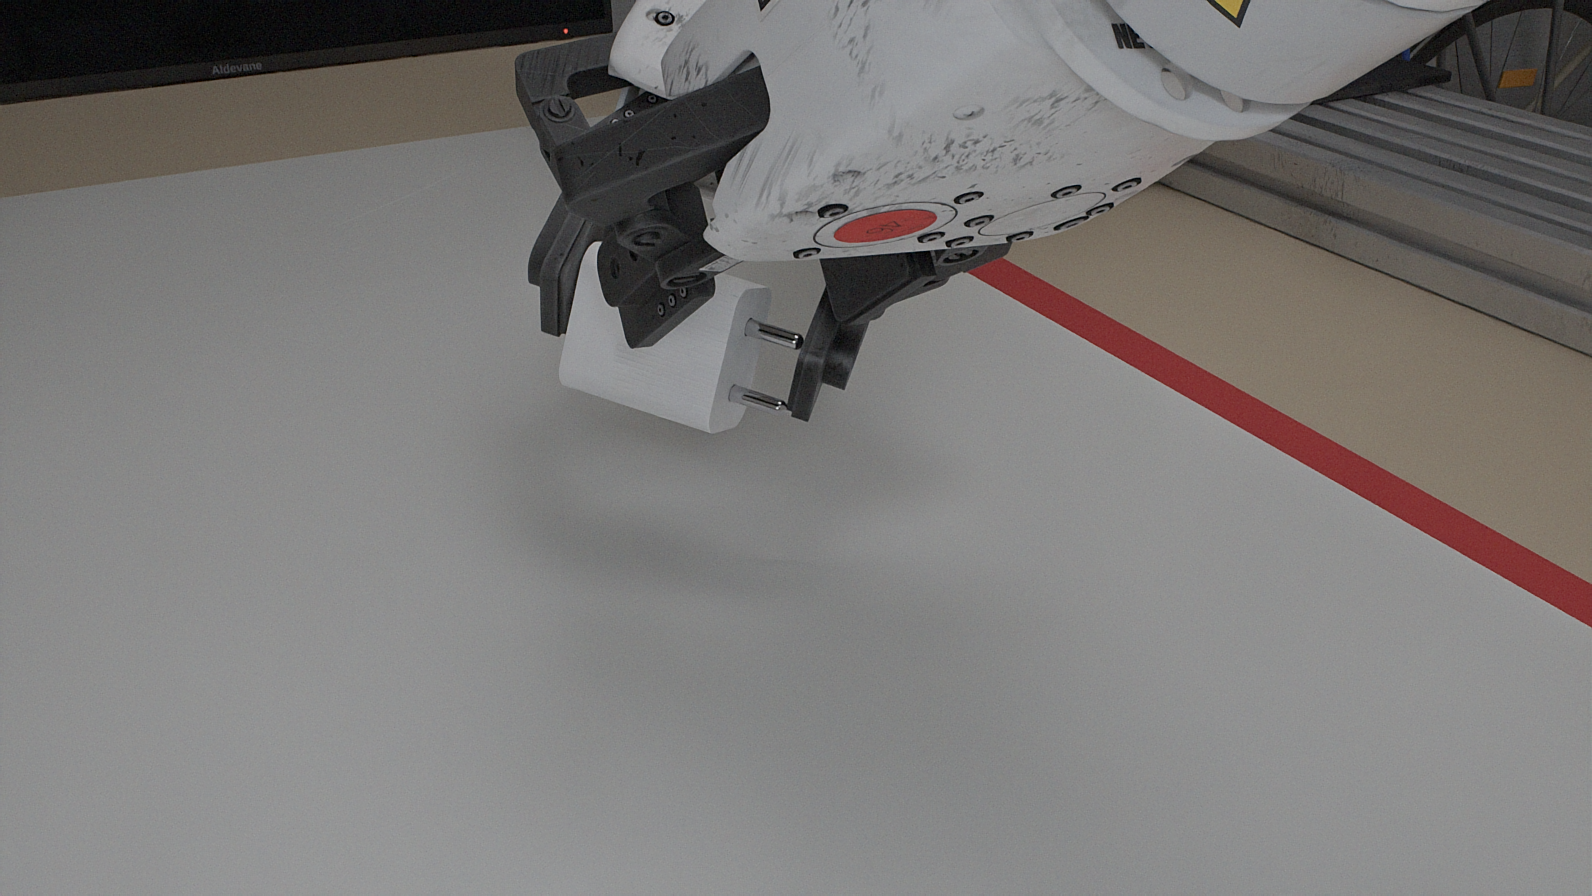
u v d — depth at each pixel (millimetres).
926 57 244
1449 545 467
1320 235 707
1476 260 638
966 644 423
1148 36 226
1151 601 440
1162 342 614
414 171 855
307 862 350
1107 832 353
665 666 417
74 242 756
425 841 355
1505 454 520
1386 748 378
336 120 967
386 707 403
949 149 265
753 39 276
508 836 356
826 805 363
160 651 429
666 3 449
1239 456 521
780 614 439
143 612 447
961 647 422
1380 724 387
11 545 485
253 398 582
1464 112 766
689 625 434
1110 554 464
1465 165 692
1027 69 241
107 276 710
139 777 379
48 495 515
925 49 243
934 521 485
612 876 343
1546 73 1780
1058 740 384
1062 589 447
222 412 572
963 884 338
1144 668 411
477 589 455
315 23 1393
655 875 343
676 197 326
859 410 560
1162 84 239
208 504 506
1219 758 376
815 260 708
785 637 428
